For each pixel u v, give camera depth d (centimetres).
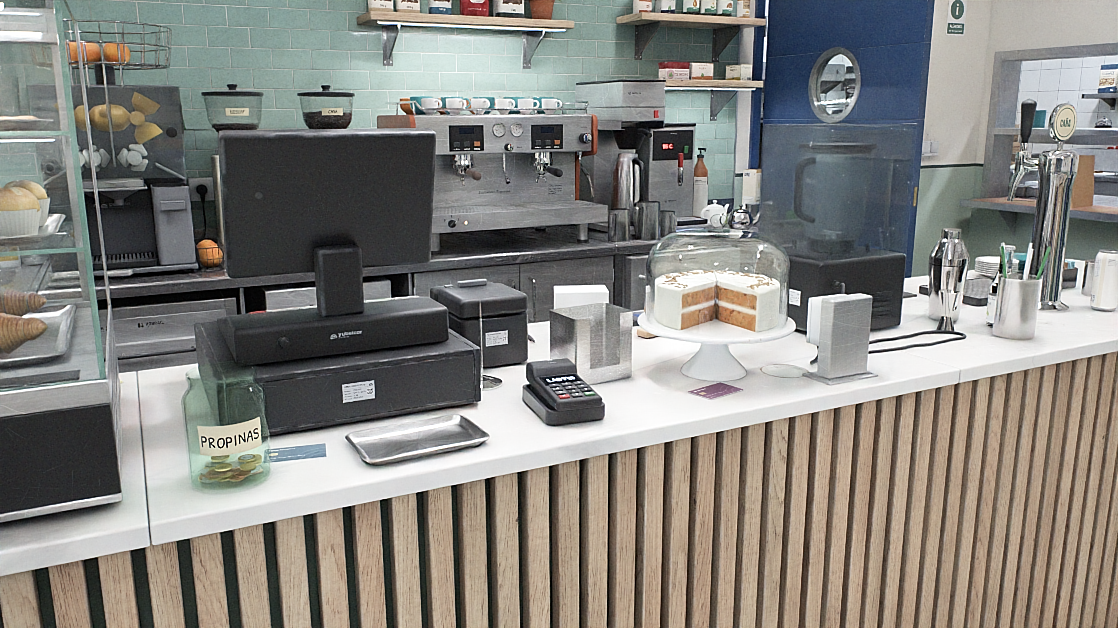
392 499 119.6
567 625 137.0
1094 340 182.4
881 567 168.8
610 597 142.4
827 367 154.7
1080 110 793.2
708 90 420.2
